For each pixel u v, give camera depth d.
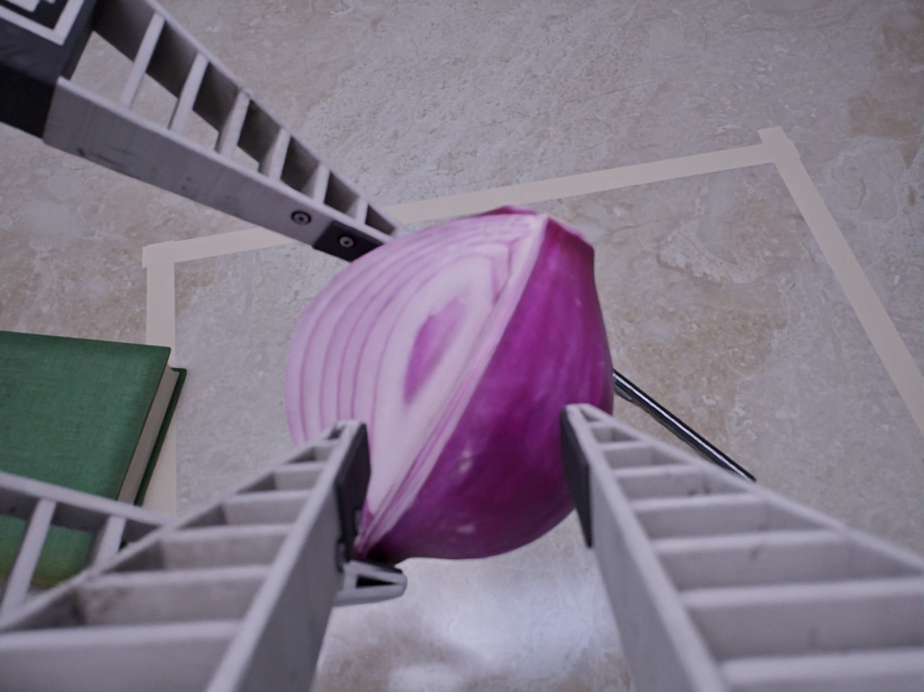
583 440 0.116
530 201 0.589
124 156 0.168
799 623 0.069
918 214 0.566
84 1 0.162
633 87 0.644
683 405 0.501
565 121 0.628
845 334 0.520
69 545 0.441
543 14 0.694
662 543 0.081
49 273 0.577
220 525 0.102
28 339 0.511
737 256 0.556
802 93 0.631
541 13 0.695
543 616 0.441
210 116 0.188
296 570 0.084
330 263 0.570
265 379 0.525
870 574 0.078
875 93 0.627
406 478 0.155
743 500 0.091
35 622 0.077
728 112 0.625
